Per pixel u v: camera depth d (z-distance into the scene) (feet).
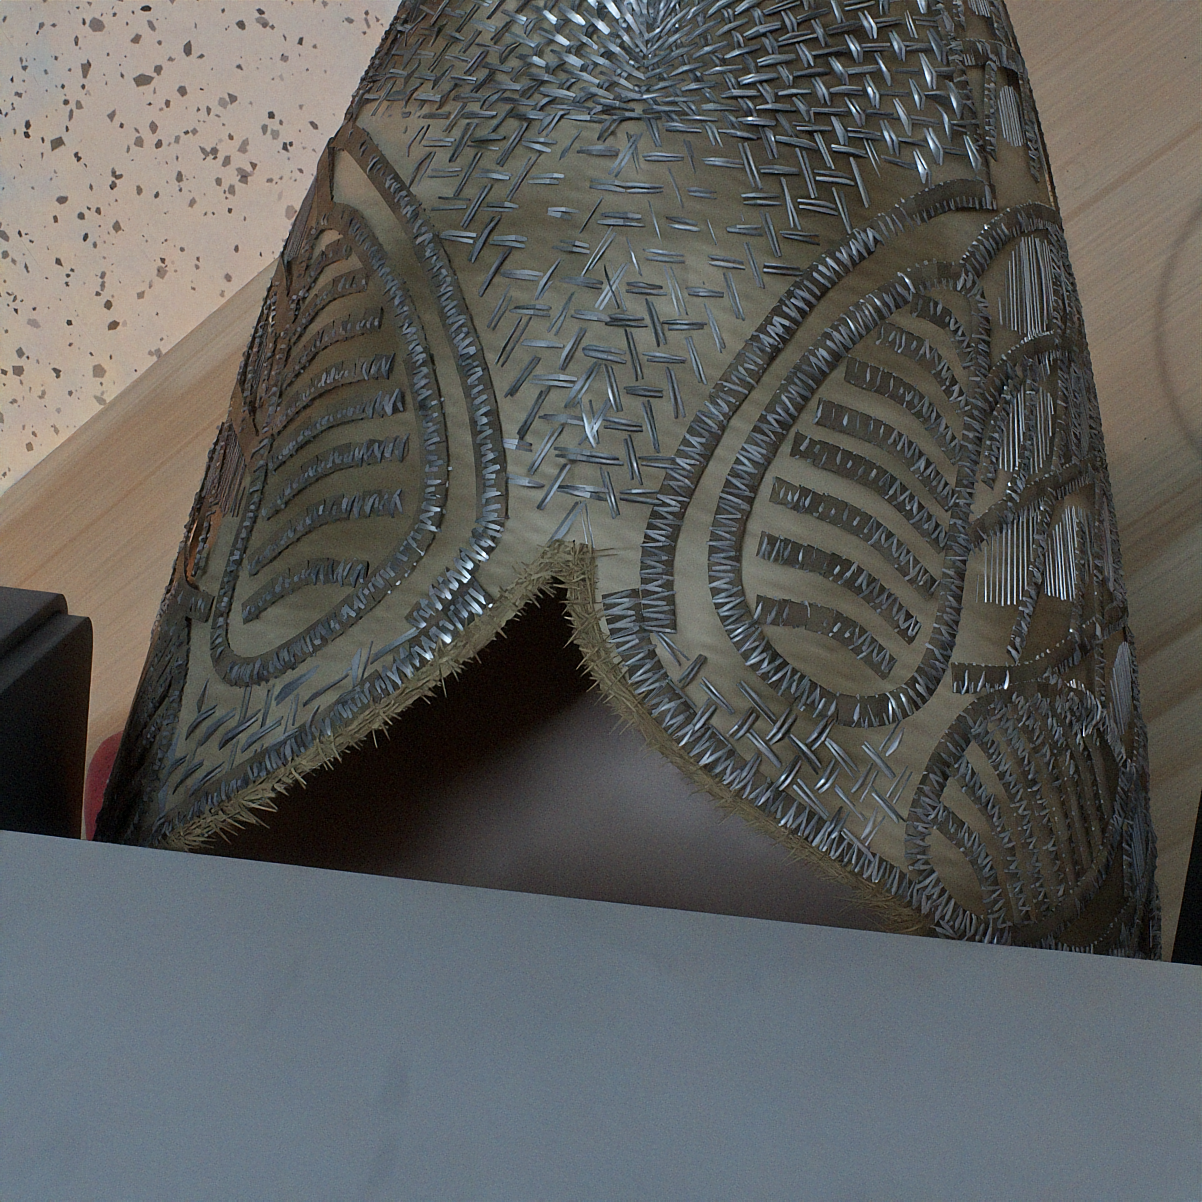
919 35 0.496
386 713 0.455
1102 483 0.532
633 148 0.469
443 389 0.470
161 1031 0.224
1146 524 1.461
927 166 0.484
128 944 0.254
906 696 0.459
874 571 0.462
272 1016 0.232
